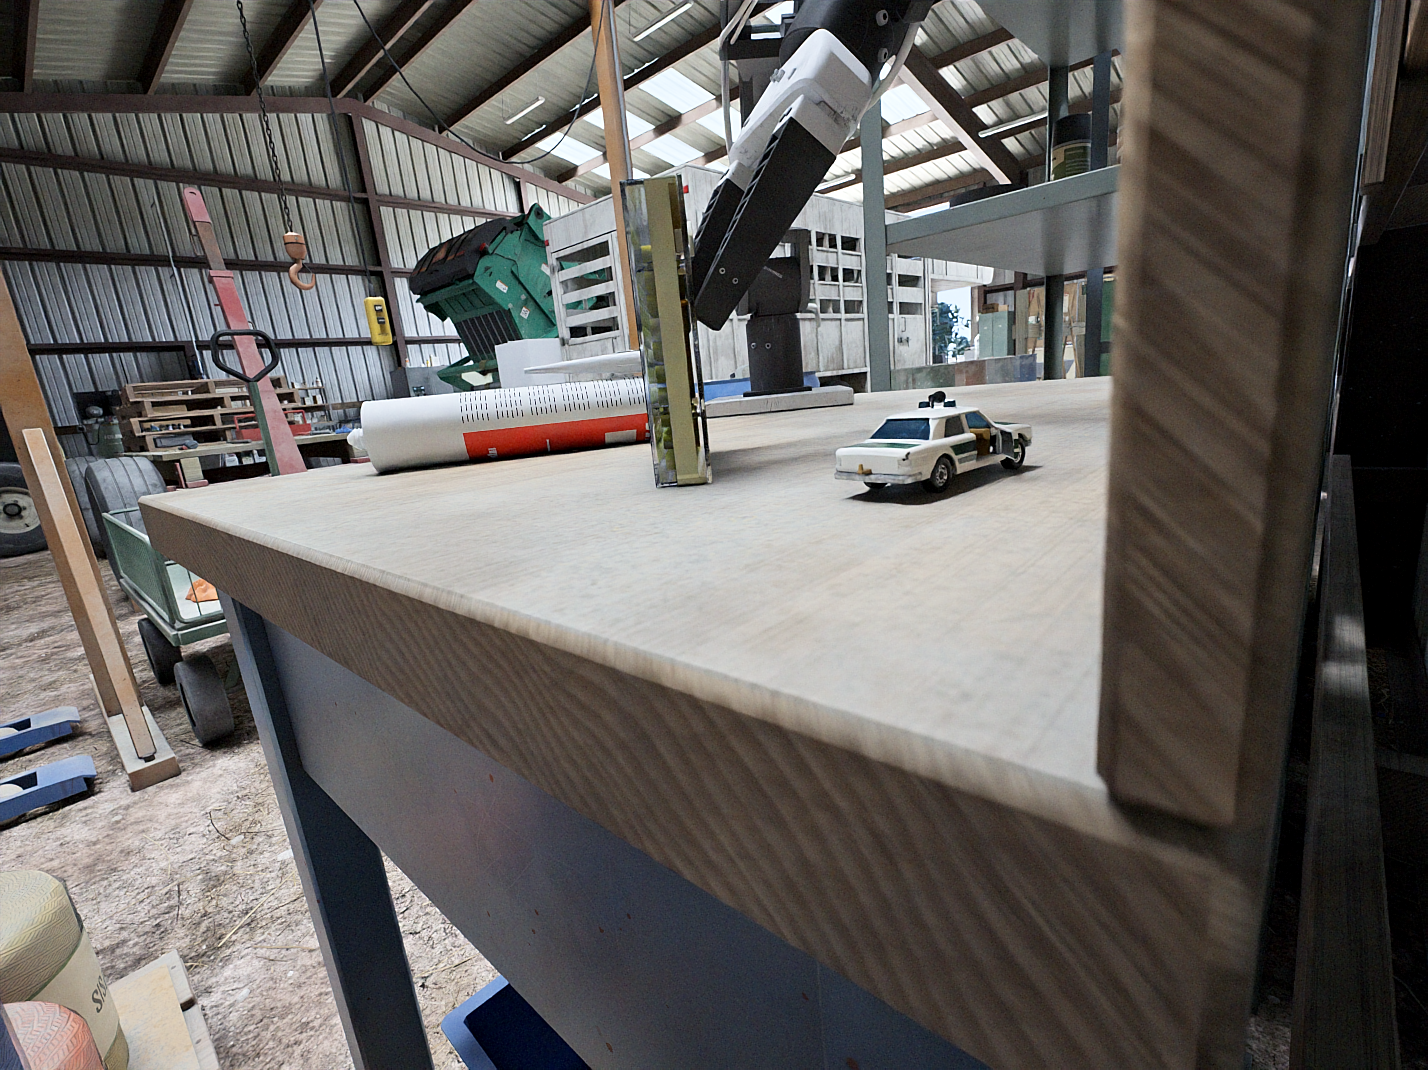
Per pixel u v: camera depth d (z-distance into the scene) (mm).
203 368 11754
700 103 13141
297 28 9849
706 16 10649
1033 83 11828
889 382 1021
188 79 11127
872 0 327
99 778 1814
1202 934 54
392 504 295
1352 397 1887
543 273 9551
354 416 13009
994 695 78
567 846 217
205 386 5226
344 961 519
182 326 11468
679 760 98
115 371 10908
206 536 317
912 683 83
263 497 379
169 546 410
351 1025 533
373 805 373
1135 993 59
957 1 10138
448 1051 945
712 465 319
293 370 12748
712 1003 179
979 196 1013
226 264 11800
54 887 759
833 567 135
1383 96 509
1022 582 115
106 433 10263
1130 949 59
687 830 101
